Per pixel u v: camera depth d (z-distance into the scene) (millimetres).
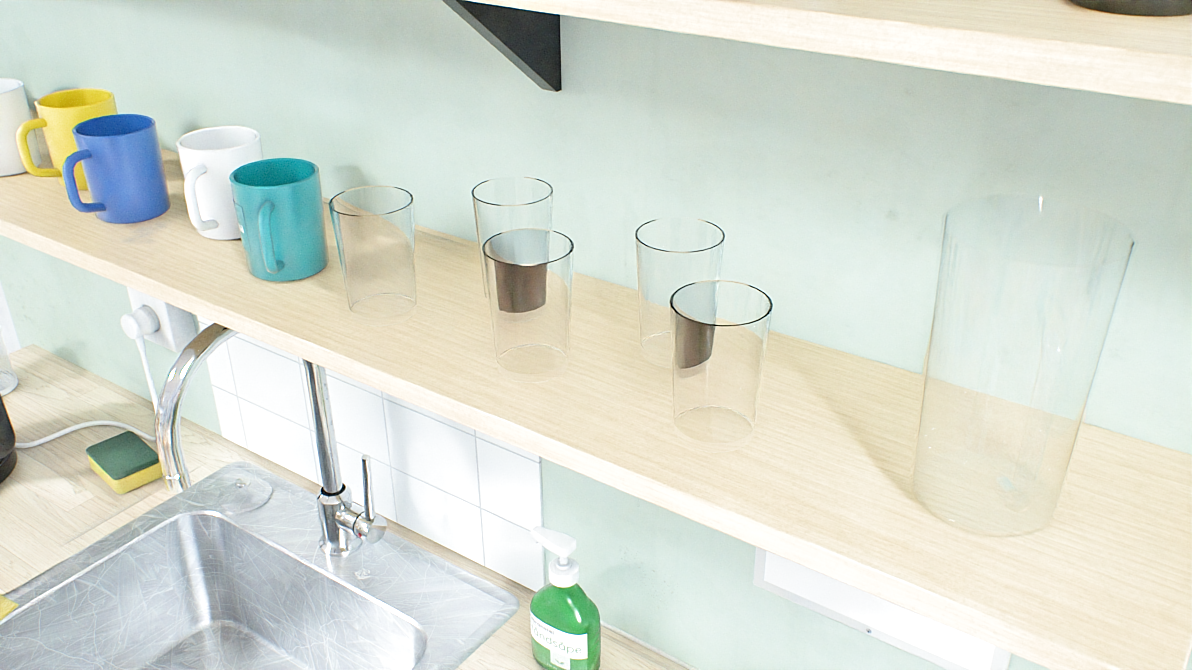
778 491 715
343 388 1316
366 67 1074
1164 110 675
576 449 760
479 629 1199
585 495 1140
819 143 819
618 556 1149
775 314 906
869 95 781
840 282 857
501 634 1197
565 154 969
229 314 955
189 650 1413
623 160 934
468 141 1033
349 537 1312
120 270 1037
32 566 1306
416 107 1055
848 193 822
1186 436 748
